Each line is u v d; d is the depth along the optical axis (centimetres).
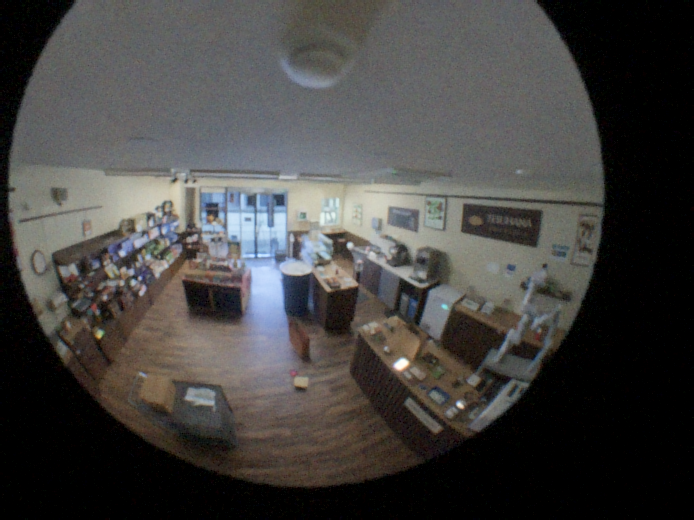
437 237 290.8
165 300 287.7
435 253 269.5
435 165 112.4
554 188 95.0
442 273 267.8
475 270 205.7
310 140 70.7
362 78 26.6
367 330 165.5
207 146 80.4
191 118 43.7
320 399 133.1
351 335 253.4
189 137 62.7
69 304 75.9
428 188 318.9
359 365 156.8
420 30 14.0
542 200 113.0
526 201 137.6
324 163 138.4
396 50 18.5
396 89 28.5
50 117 16.0
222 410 81.2
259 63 23.4
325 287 276.1
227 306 292.6
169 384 69.4
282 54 19.4
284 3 12.8
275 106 39.6
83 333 66.6
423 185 331.4
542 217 111.8
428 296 243.5
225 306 292.3
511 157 57.3
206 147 82.5
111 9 5.9
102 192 193.7
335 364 192.1
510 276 145.1
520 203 147.5
